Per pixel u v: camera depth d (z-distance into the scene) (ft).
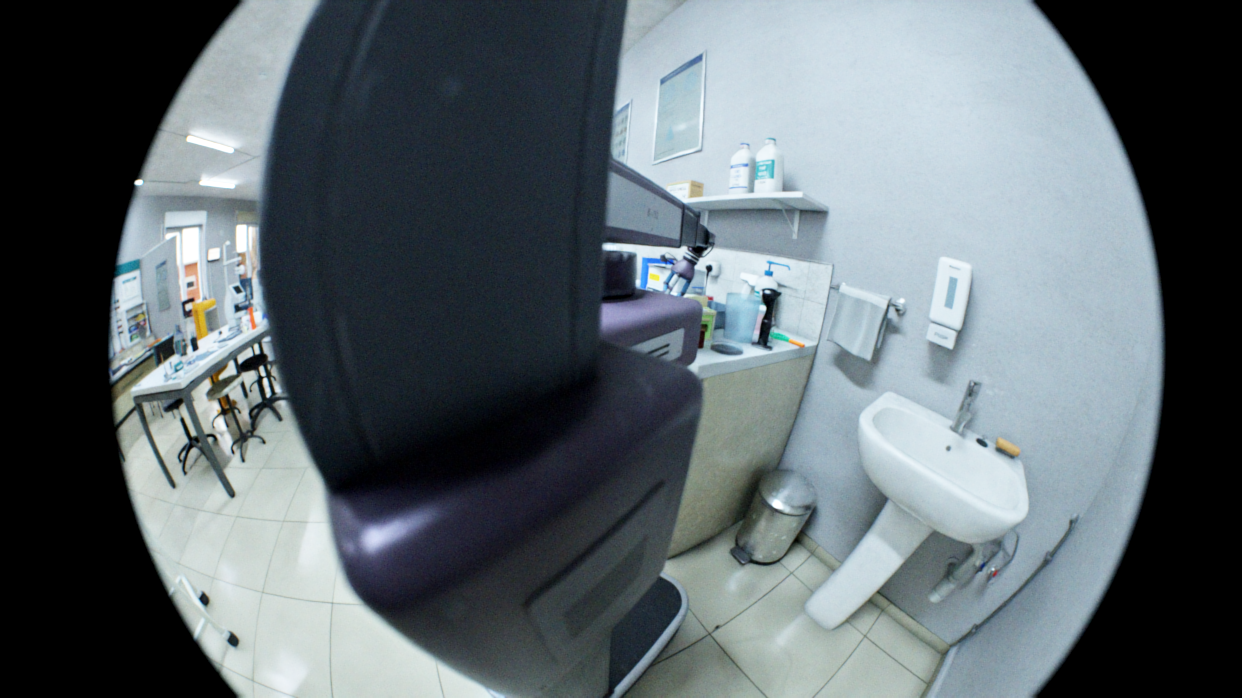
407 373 0.181
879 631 1.816
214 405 2.722
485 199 0.196
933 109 1.355
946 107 1.209
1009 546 0.890
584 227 0.288
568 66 0.199
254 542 1.243
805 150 2.965
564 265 0.282
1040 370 0.948
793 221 3.402
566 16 0.167
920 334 2.173
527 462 0.217
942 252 1.822
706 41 3.761
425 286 0.179
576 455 0.244
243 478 1.964
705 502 3.256
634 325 0.852
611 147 0.282
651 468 0.336
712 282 4.907
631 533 0.336
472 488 0.180
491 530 0.168
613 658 1.605
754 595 2.815
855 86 2.029
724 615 2.584
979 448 1.370
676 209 1.678
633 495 0.317
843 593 2.074
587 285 0.316
